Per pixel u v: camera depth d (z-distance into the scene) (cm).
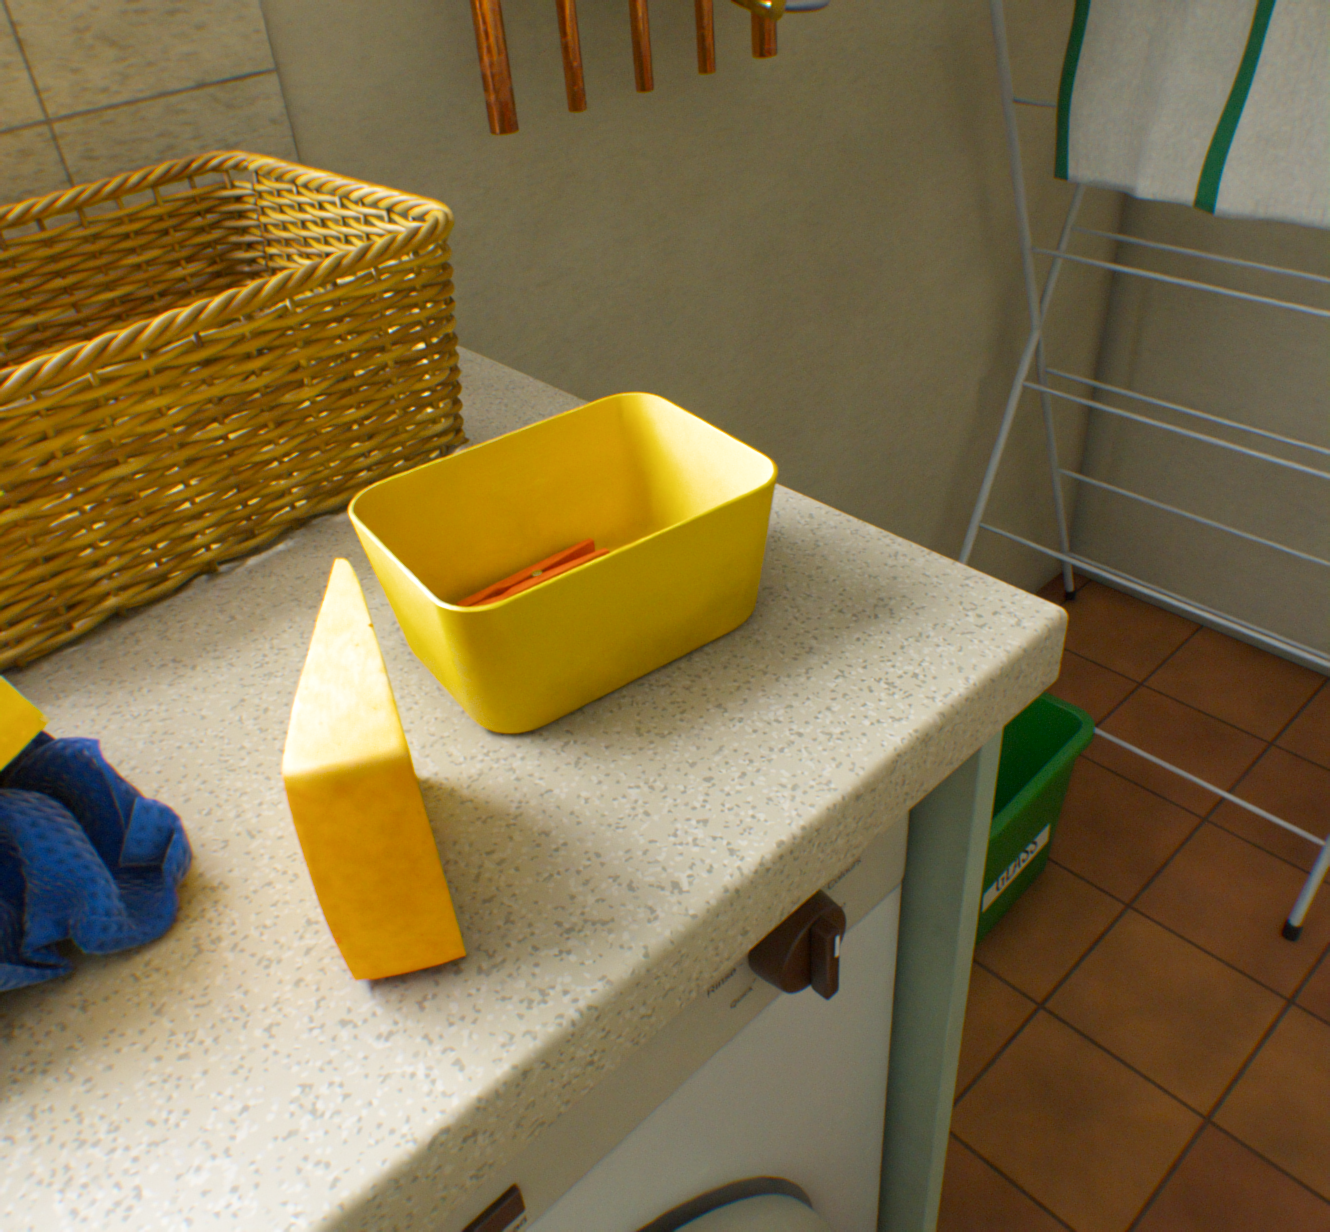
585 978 34.9
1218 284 161.1
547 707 43.5
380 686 32.0
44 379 44.1
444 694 46.3
